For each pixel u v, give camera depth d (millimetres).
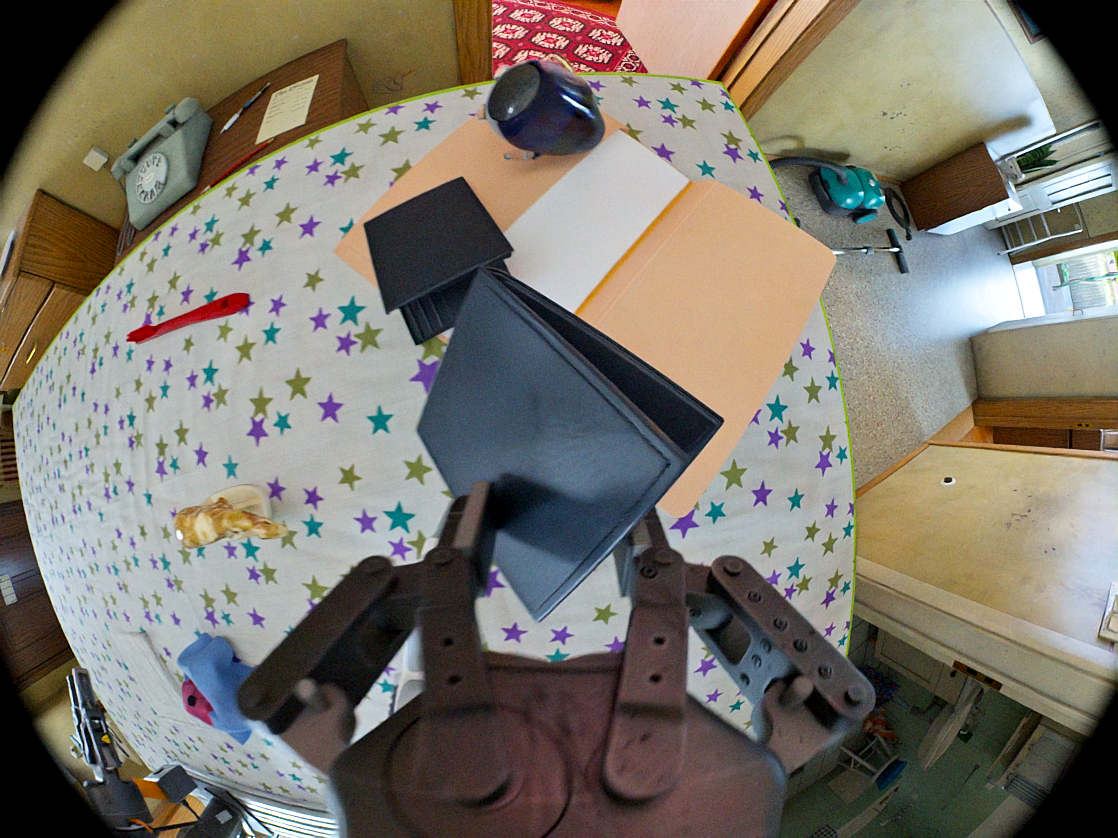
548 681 62
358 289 267
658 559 92
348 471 269
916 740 1064
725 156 309
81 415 200
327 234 261
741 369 246
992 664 310
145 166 251
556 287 284
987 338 1414
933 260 1509
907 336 1439
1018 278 1914
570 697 58
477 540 101
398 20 400
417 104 266
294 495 262
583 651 297
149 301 225
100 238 337
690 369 251
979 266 1664
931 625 544
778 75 705
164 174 285
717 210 275
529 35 1136
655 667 59
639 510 99
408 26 427
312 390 263
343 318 266
